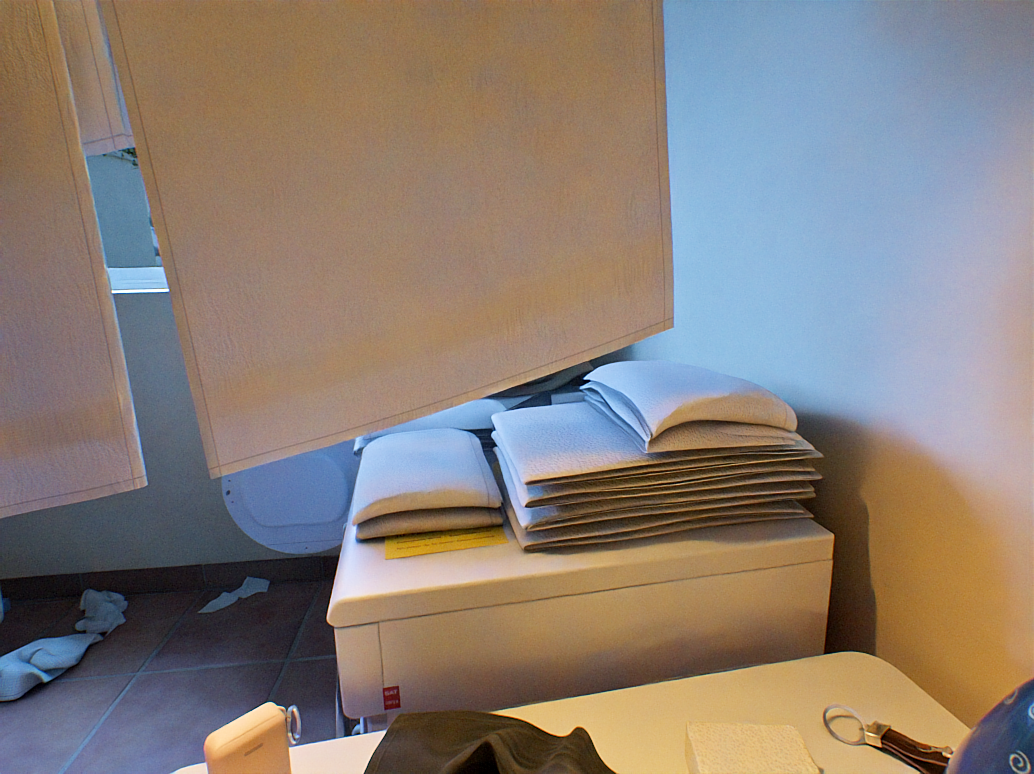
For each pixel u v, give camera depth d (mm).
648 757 483
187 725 1461
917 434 574
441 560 596
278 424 607
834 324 675
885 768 468
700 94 935
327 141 548
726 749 447
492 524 657
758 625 632
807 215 708
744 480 638
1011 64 466
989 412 501
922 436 569
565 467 597
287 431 609
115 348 588
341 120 544
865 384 635
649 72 545
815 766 431
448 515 650
